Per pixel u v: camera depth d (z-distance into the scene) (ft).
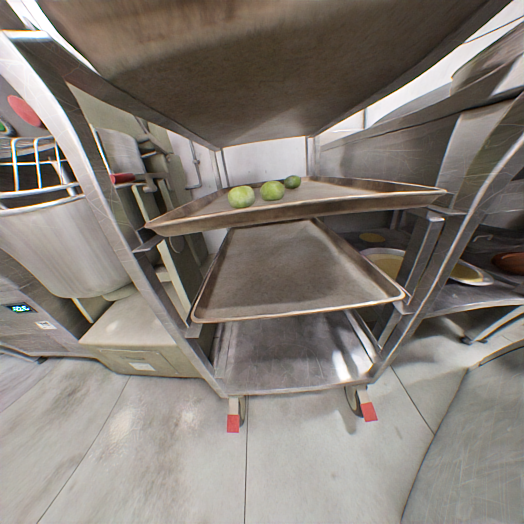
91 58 0.347
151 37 0.325
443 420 1.245
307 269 1.311
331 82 0.611
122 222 0.550
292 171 2.769
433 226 0.880
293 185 1.453
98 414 1.659
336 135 2.367
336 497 1.020
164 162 1.963
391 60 0.475
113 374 2.134
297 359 1.524
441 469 0.935
